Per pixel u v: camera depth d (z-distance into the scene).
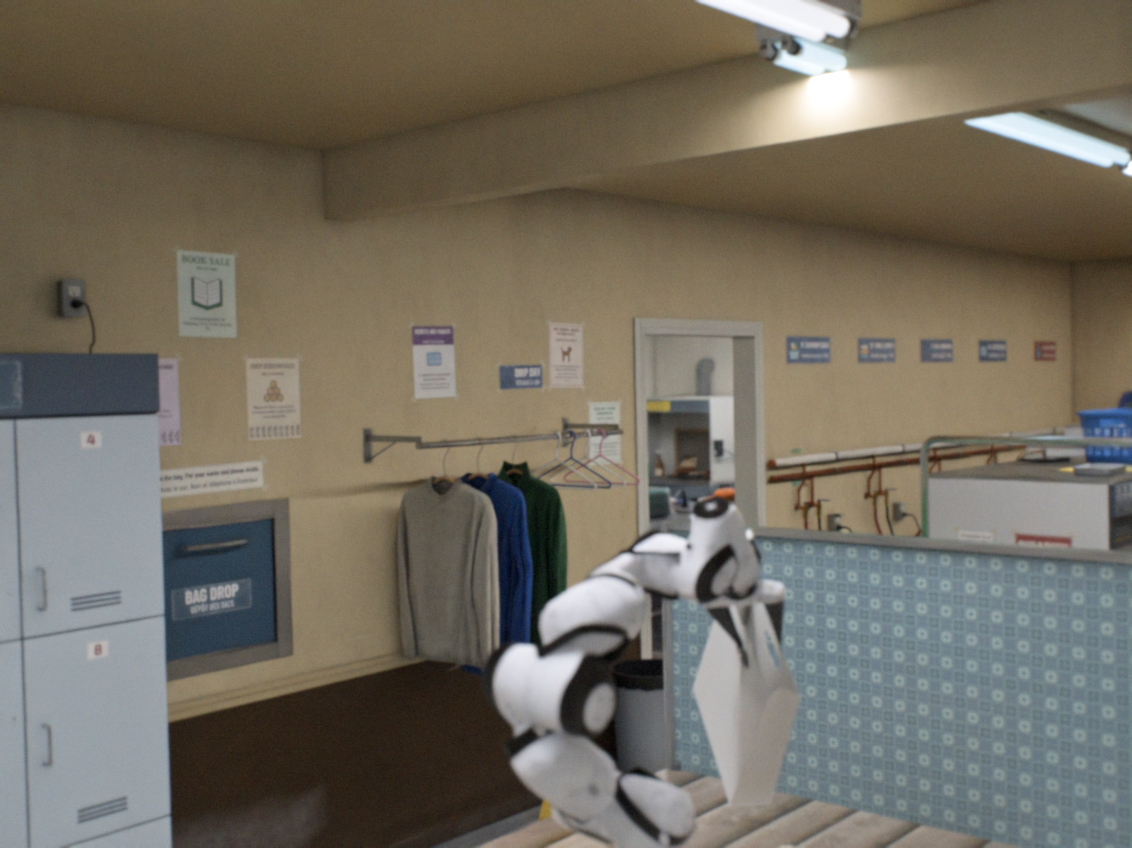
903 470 7.850
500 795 5.230
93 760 3.377
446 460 4.997
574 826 2.067
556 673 1.855
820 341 7.104
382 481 4.755
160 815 3.525
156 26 2.948
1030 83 2.838
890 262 7.713
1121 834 2.671
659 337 12.603
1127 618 2.646
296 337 4.462
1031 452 6.908
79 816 3.347
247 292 4.312
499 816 5.221
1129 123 4.385
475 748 5.122
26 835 3.246
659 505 8.991
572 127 3.745
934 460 8.041
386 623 4.773
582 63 3.371
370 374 4.710
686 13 2.933
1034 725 2.782
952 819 2.915
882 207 6.424
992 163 5.151
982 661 2.853
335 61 3.295
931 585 2.925
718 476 11.530
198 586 4.181
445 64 3.350
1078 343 9.875
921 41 3.006
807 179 5.450
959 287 8.426
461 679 5.062
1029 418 9.304
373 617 4.726
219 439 4.233
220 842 4.244
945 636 2.908
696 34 3.114
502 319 5.227
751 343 6.612
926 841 2.858
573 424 5.479
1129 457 6.395
